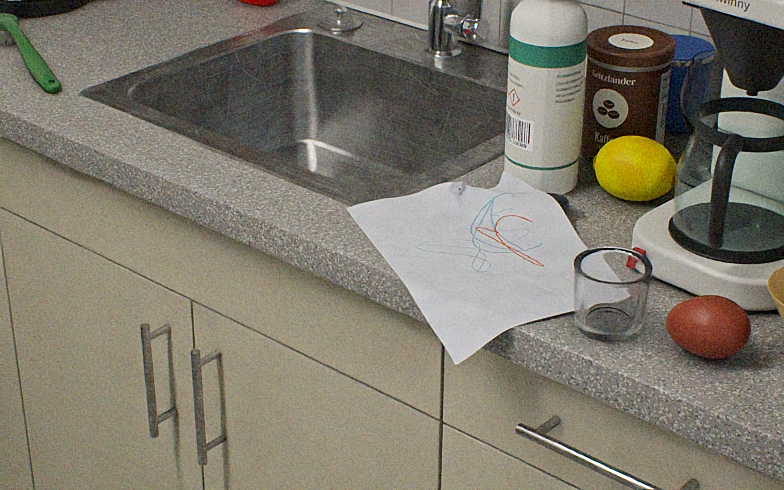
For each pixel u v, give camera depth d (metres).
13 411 2.273
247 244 1.677
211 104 2.101
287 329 1.750
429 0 2.062
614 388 1.388
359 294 1.642
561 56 1.618
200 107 2.087
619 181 1.659
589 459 1.441
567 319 1.460
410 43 2.133
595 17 1.982
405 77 2.091
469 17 2.035
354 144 2.196
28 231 2.055
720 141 1.447
